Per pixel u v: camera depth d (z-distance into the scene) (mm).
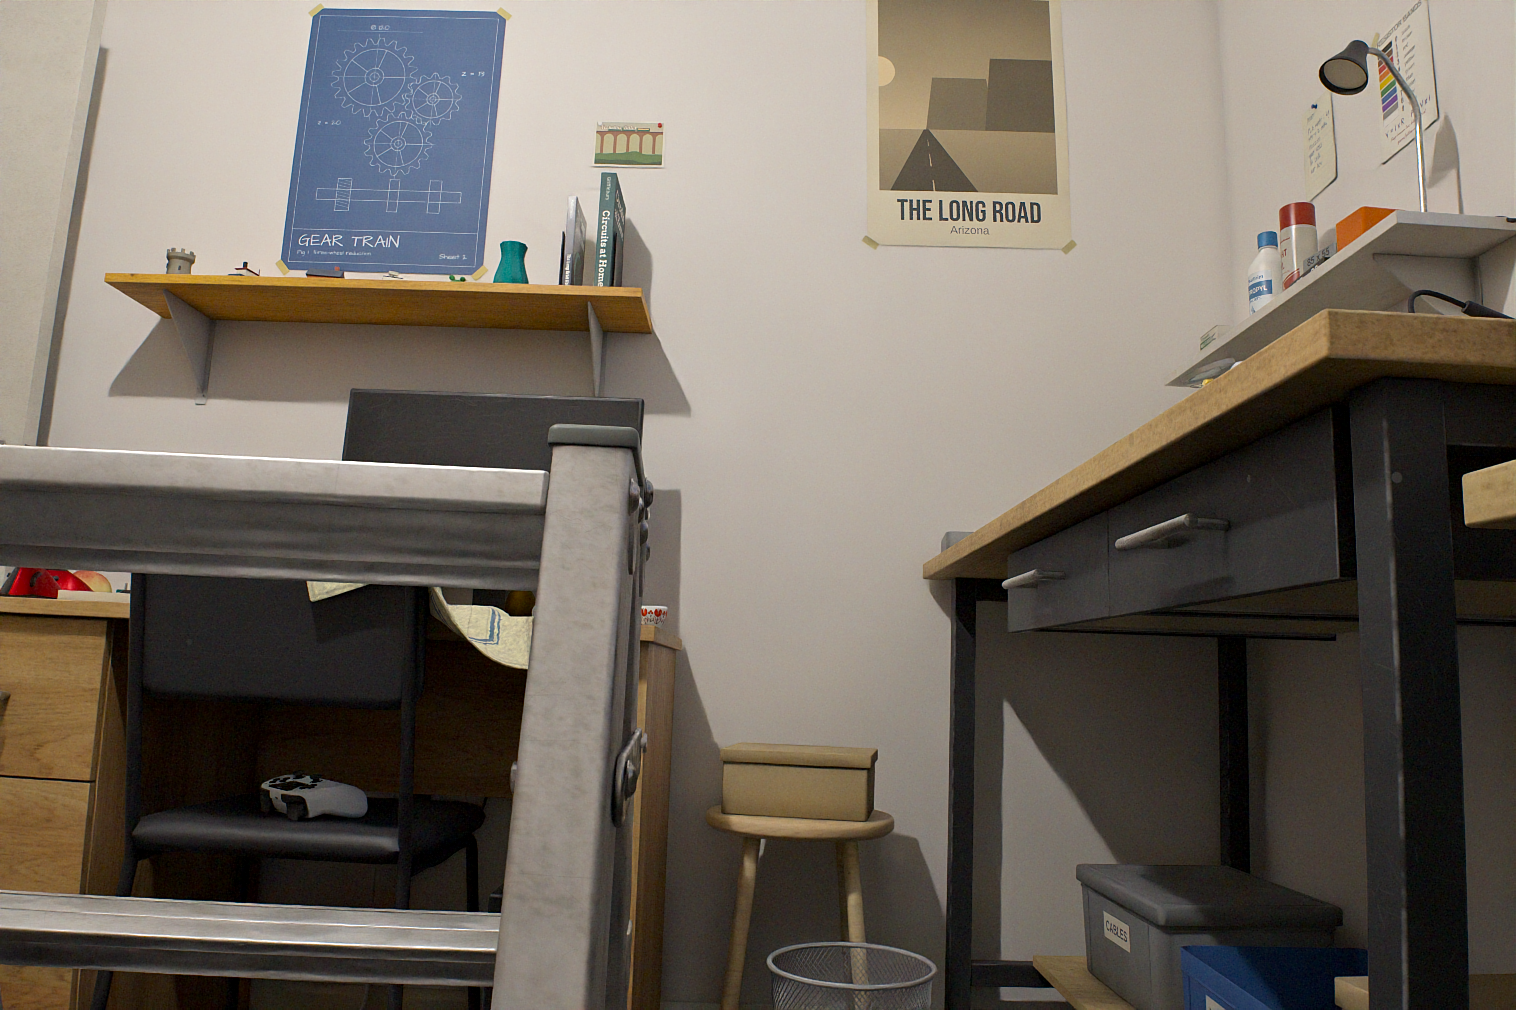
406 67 2275
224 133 2250
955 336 2195
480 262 2209
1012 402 2175
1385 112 1656
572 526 397
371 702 1409
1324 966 1424
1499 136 1385
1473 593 883
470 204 2227
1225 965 1428
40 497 410
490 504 407
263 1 2298
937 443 2160
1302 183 1926
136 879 1581
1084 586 1230
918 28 2298
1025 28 2301
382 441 1964
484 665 2011
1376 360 618
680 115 2263
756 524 2132
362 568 553
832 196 2238
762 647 2096
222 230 2217
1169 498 983
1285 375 666
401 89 2267
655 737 1675
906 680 2089
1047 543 1394
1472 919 1379
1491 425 647
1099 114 2273
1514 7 1353
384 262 2206
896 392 2176
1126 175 2252
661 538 2126
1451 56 1489
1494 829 1348
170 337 2180
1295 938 1517
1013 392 2178
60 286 2196
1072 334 2198
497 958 324
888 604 2111
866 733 2073
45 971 1423
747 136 2257
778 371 2180
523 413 1978
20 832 1451
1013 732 2075
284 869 2023
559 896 333
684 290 2204
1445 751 611
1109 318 2204
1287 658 1927
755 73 2279
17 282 2013
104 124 2252
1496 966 1326
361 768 1980
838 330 2194
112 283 1978
